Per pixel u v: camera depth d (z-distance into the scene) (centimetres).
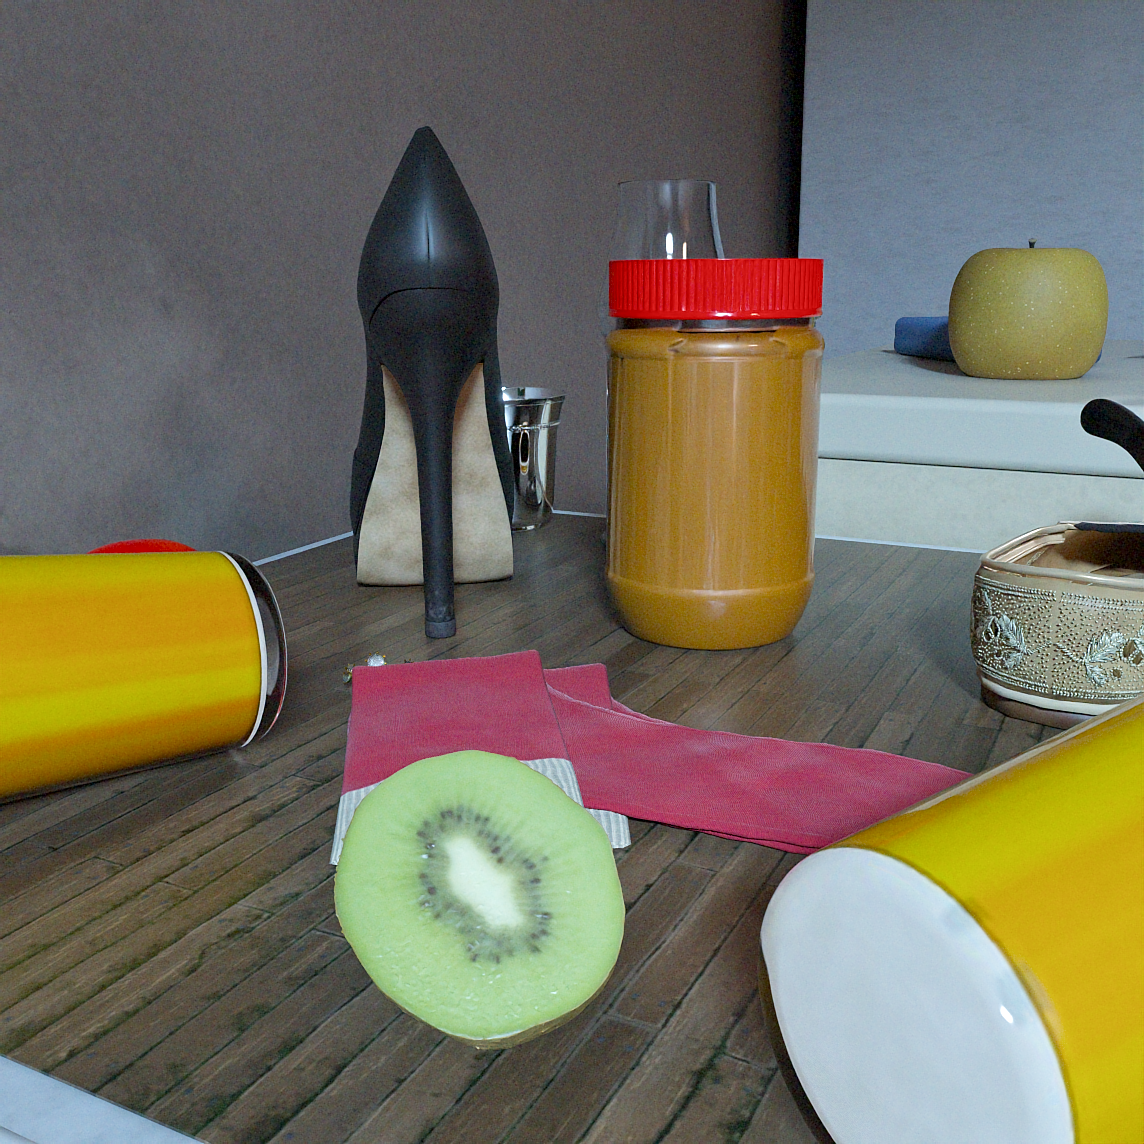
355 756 36.2
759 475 44.7
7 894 29.1
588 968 22.0
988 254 74.6
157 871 30.1
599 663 43.5
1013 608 39.0
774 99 149.8
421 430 46.9
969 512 65.8
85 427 61.0
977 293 74.3
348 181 77.6
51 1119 21.5
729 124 136.9
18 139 55.9
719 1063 22.7
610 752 35.8
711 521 45.0
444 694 40.1
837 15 143.0
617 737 37.0
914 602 53.8
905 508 67.4
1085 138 133.8
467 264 43.9
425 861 23.1
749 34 139.7
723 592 45.6
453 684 41.0
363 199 79.2
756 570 45.6
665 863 30.4
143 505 65.0
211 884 29.5
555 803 24.0
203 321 67.5
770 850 31.0
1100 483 62.4
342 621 51.6
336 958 26.3
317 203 75.1
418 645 48.2
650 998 24.7
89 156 59.5
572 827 23.7
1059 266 72.0
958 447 64.9
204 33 65.3
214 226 67.5
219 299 68.5
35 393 58.2
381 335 45.7
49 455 59.3
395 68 80.7
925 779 34.1
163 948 26.7
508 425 65.9
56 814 33.4
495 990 21.6
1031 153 136.7
